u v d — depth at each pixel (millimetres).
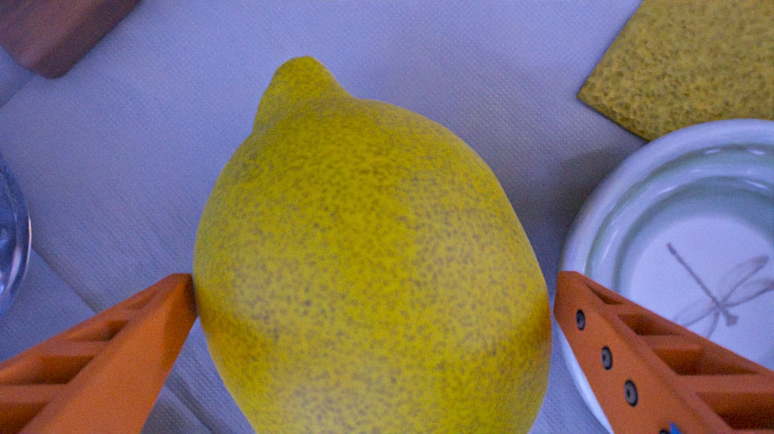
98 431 70
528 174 153
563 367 152
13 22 138
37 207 153
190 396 153
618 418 82
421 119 104
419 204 86
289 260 83
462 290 85
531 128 154
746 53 153
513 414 92
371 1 154
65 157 154
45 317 153
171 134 154
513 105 154
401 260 82
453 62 154
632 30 152
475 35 154
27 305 153
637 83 152
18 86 154
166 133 154
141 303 93
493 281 89
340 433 83
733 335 144
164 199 153
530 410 97
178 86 154
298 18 154
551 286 153
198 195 153
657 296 144
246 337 86
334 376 81
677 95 152
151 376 86
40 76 154
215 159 154
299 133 94
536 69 154
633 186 136
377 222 83
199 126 154
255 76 154
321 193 85
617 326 84
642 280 144
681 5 152
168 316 94
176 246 153
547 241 153
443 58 154
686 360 79
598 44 154
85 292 153
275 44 154
